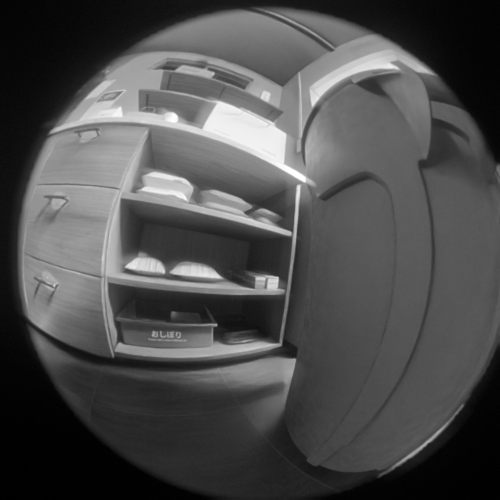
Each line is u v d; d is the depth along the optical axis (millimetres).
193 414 209
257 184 696
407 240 95
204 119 679
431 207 81
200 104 546
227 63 707
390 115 85
